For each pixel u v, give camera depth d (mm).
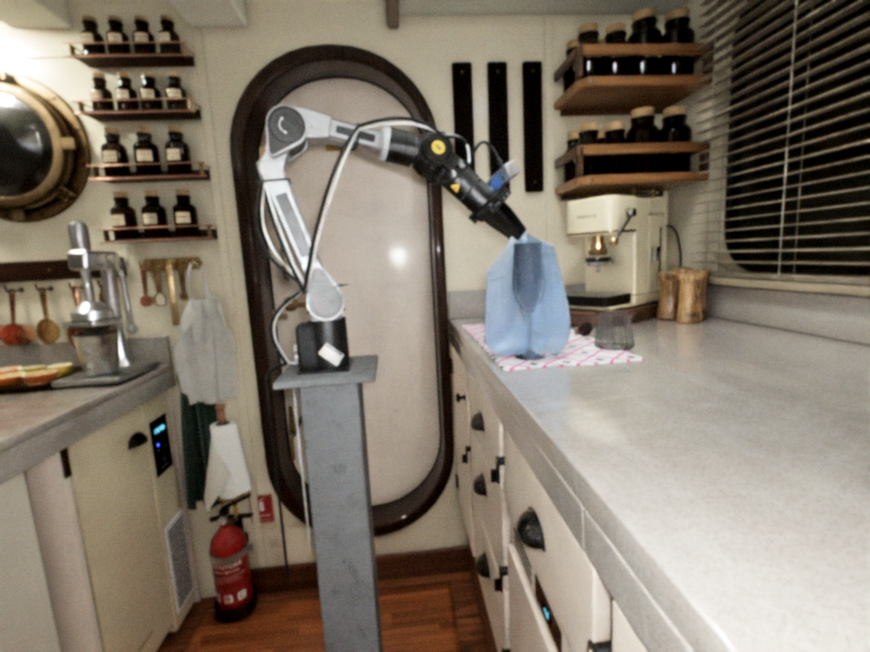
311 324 770
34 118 1224
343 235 1494
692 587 264
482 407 928
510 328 914
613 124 1269
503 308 846
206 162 1328
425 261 1532
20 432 838
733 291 1145
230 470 1340
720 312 1196
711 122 1149
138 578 1191
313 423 770
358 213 1488
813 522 319
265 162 712
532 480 581
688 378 677
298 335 766
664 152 1261
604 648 388
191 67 1287
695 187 1338
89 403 1022
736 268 1243
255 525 1503
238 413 1446
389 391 1587
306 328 766
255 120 1347
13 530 890
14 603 882
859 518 321
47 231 1315
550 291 862
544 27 1359
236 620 1411
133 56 1204
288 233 735
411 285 1540
